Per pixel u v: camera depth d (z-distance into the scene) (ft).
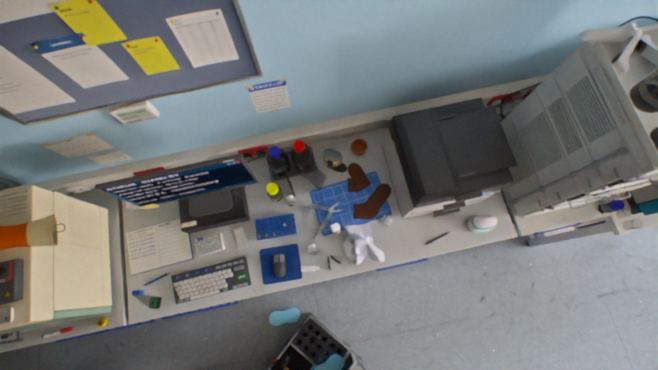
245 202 5.474
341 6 3.331
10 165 4.774
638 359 7.488
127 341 7.868
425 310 7.887
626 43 3.375
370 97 5.162
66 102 3.715
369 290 8.039
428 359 7.606
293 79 4.306
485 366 7.537
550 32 4.528
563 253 8.151
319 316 7.911
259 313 7.963
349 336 7.778
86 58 3.200
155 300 5.146
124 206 5.678
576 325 7.713
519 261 8.128
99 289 4.978
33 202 4.131
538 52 4.955
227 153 5.527
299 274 5.298
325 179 5.715
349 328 7.824
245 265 5.305
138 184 4.076
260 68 3.867
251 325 7.896
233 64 3.736
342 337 7.776
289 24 3.410
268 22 3.326
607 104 3.489
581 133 3.887
